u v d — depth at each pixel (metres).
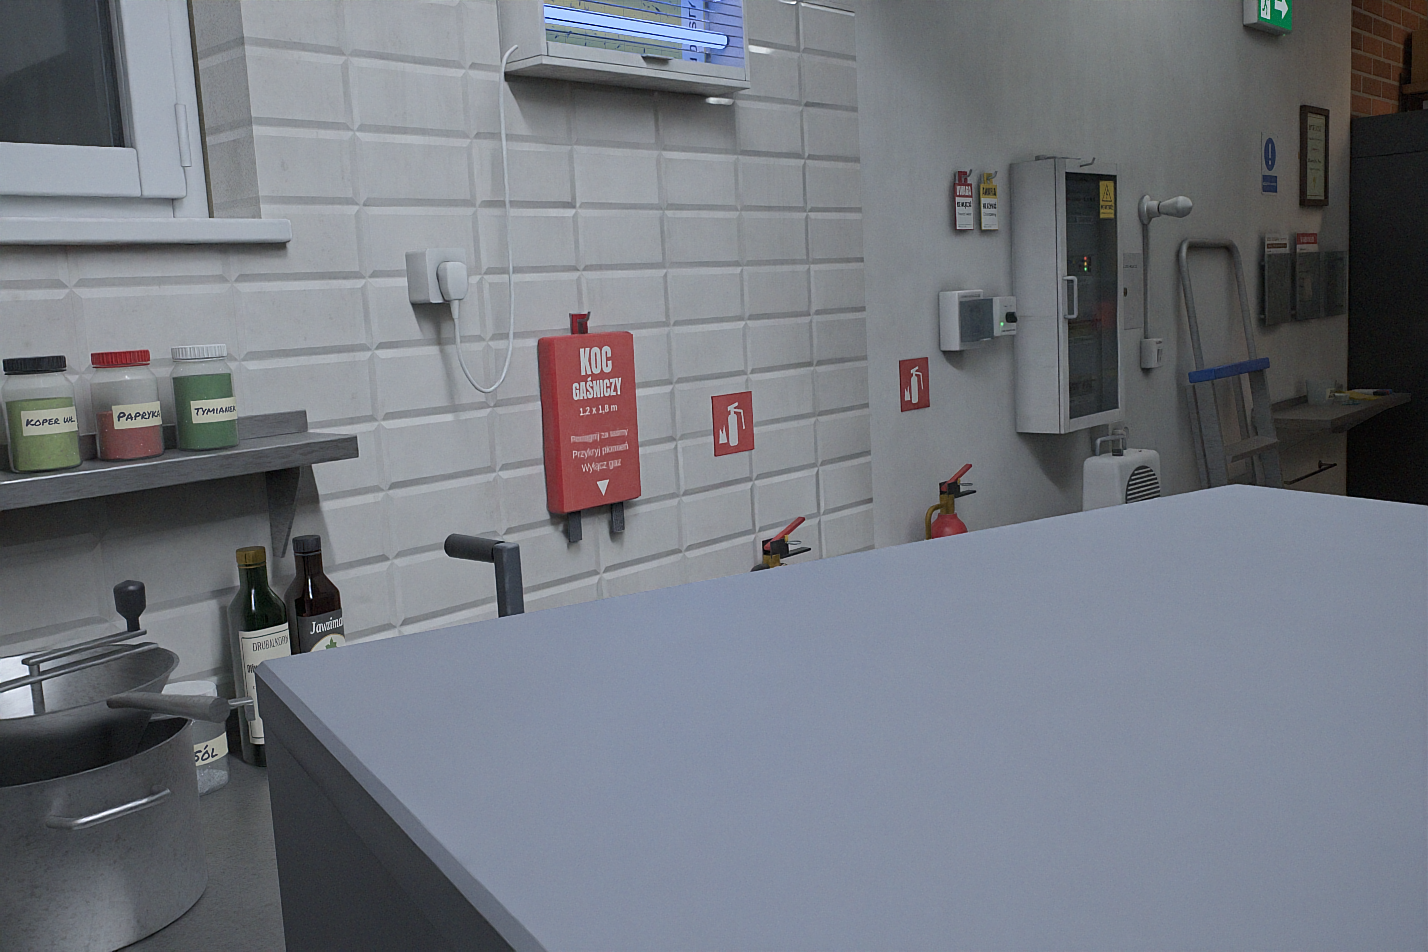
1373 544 0.552
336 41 1.756
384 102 1.816
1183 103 3.793
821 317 2.574
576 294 2.096
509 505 2.016
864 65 2.638
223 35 1.692
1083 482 3.144
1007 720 0.357
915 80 2.774
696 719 0.372
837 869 0.272
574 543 2.120
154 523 1.605
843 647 0.438
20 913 1.119
